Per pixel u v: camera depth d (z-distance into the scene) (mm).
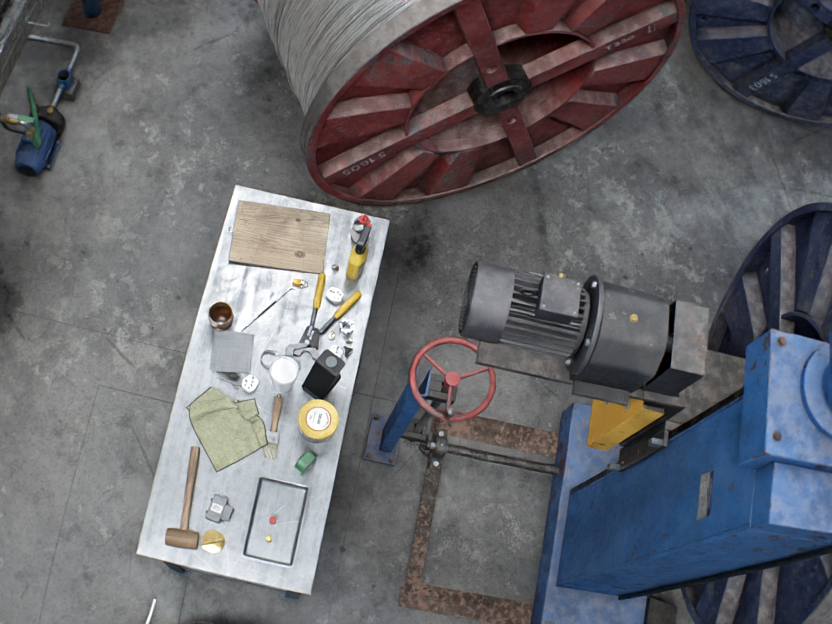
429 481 3853
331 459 2977
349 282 3201
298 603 3599
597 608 3621
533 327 2529
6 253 3888
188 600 3525
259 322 3096
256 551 2828
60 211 4001
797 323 3273
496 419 4013
